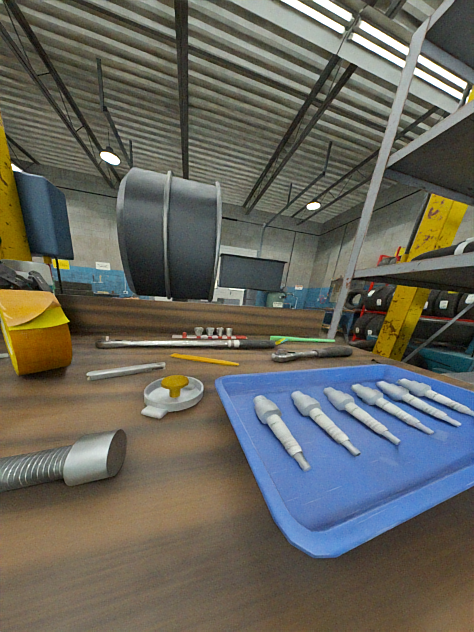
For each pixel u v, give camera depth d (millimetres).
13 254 514
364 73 2165
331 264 5746
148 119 2933
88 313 459
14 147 3748
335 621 66
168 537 85
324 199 4770
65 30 1959
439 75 1755
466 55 476
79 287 3825
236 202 5285
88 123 3081
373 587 75
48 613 63
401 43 1562
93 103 2738
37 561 75
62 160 3993
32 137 3460
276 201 5029
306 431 159
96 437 110
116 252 5050
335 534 72
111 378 234
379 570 79
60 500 97
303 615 67
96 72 2345
